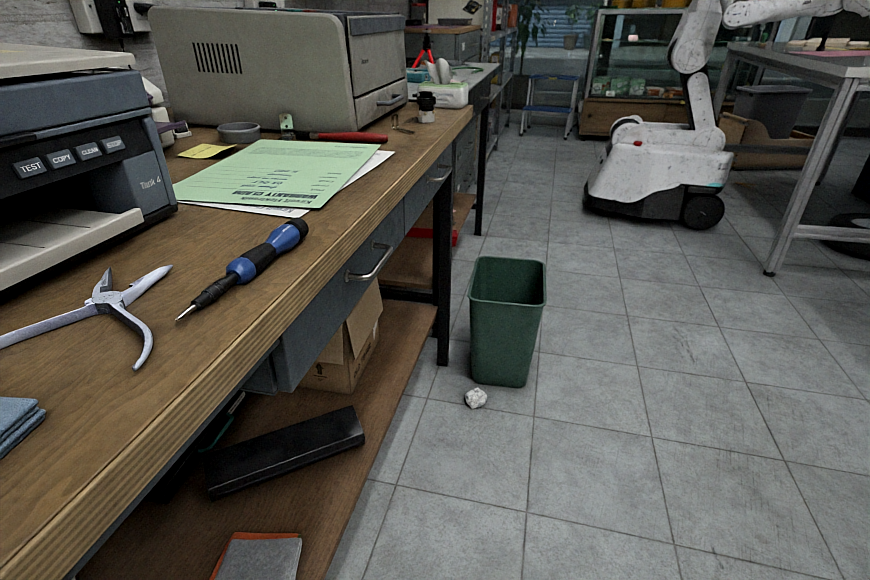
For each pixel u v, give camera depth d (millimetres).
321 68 829
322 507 869
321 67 828
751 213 2697
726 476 1183
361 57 867
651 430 1306
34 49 456
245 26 825
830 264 2165
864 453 1253
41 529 224
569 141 4148
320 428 951
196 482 914
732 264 2160
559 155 3752
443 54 2188
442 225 1297
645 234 2442
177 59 880
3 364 321
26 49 453
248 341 356
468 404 1367
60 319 354
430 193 1020
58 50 458
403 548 1016
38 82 390
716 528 1066
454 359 1559
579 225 2539
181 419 297
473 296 1410
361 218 550
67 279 419
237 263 406
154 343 341
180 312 376
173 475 884
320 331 562
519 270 1523
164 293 400
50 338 346
